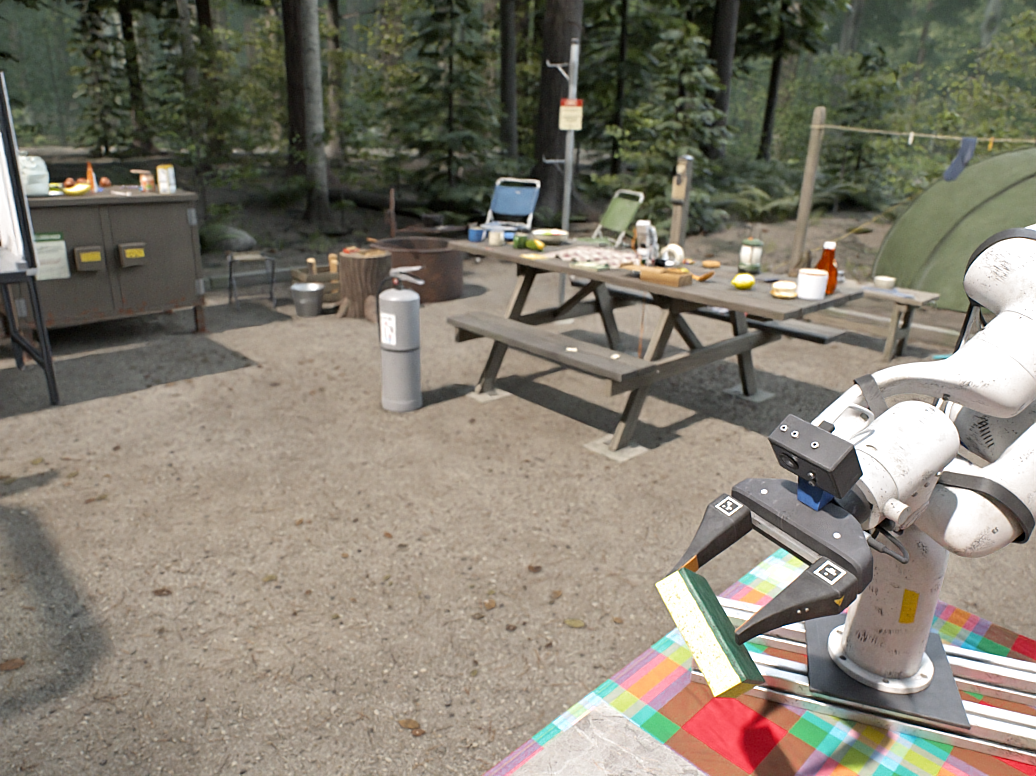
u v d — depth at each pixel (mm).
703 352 3612
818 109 5214
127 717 1807
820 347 5178
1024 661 1037
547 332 3685
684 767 845
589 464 3254
